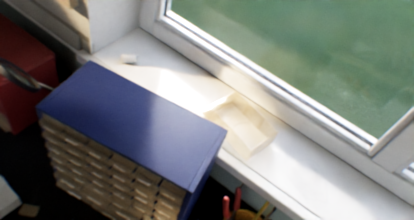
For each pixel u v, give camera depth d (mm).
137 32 940
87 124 592
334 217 700
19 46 821
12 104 798
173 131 619
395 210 740
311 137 814
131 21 914
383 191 766
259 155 761
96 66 681
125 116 619
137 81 827
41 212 763
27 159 835
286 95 807
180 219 641
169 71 870
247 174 724
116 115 616
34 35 966
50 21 883
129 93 654
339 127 775
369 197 748
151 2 871
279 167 751
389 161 724
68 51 902
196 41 869
